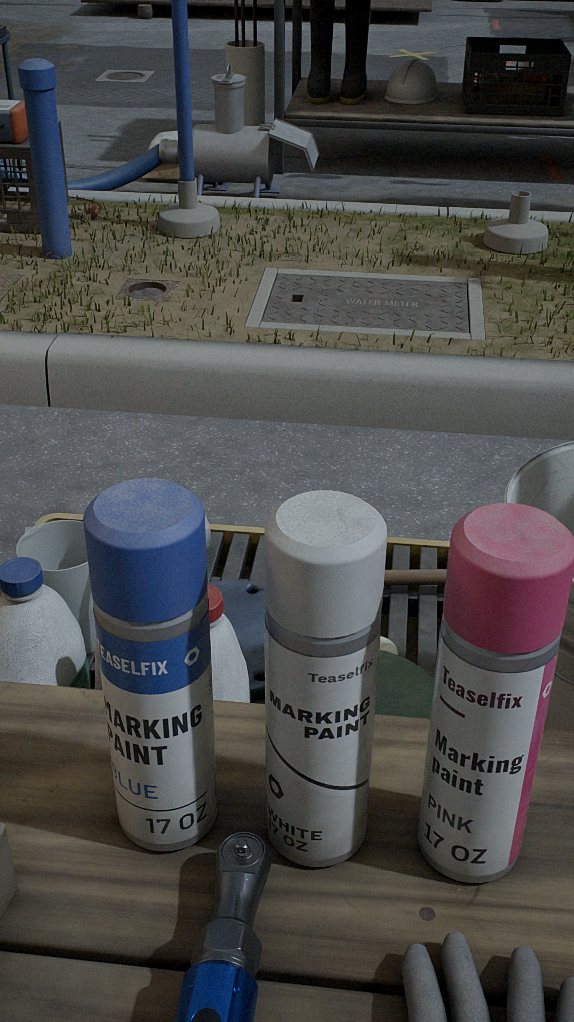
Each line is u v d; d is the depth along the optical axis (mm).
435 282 3268
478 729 611
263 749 784
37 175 3261
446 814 660
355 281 3265
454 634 594
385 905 676
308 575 564
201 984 584
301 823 672
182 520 579
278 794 672
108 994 625
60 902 676
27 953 661
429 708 1159
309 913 671
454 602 583
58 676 1137
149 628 599
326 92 4627
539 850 711
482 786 635
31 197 3516
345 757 642
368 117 4463
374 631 604
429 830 682
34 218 3554
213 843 714
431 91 4675
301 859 692
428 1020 585
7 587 1091
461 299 3162
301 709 619
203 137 4085
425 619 1485
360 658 603
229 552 1611
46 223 3338
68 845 712
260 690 1345
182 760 661
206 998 576
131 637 603
